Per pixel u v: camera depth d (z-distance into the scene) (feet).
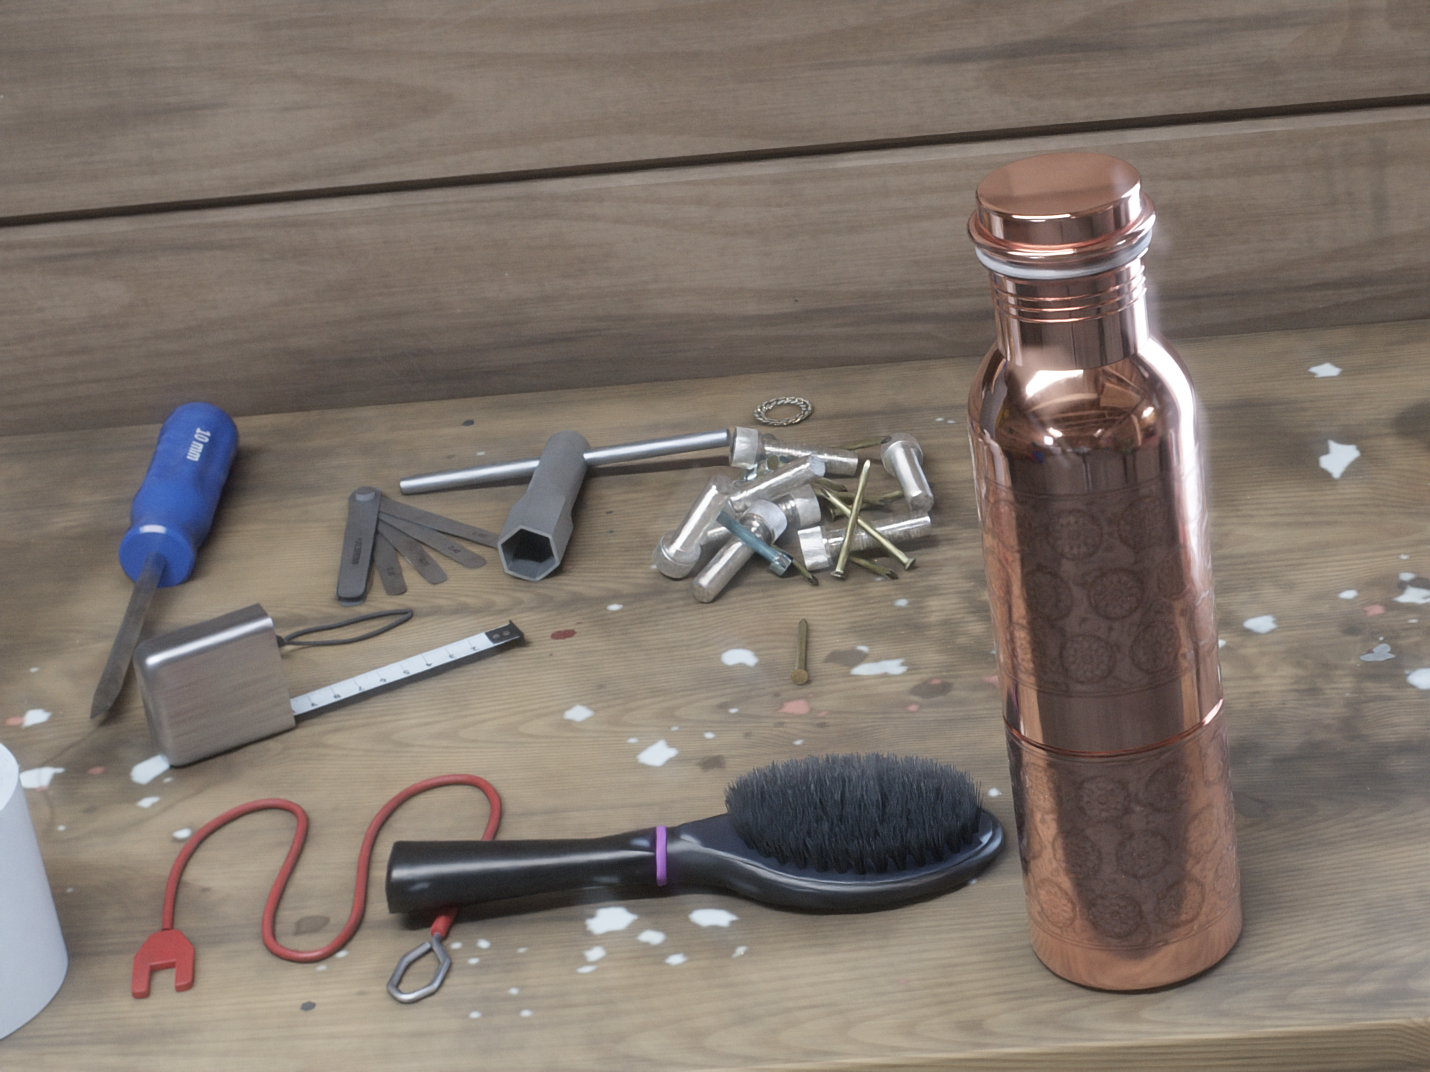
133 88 5.623
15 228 5.744
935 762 4.737
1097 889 4.187
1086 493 3.954
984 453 3.995
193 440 5.510
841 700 4.894
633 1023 4.293
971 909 4.437
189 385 5.852
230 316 5.797
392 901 4.456
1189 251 5.743
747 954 4.396
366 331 5.808
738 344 5.817
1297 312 5.789
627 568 5.270
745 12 5.566
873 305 5.786
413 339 5.814
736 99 5.630
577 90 5.624
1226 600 5.034
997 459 3.978
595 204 5.709
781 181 5.691
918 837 4.499
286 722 4.934
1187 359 5.698
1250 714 4.770
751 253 5.746
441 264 5.756
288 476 5.628
